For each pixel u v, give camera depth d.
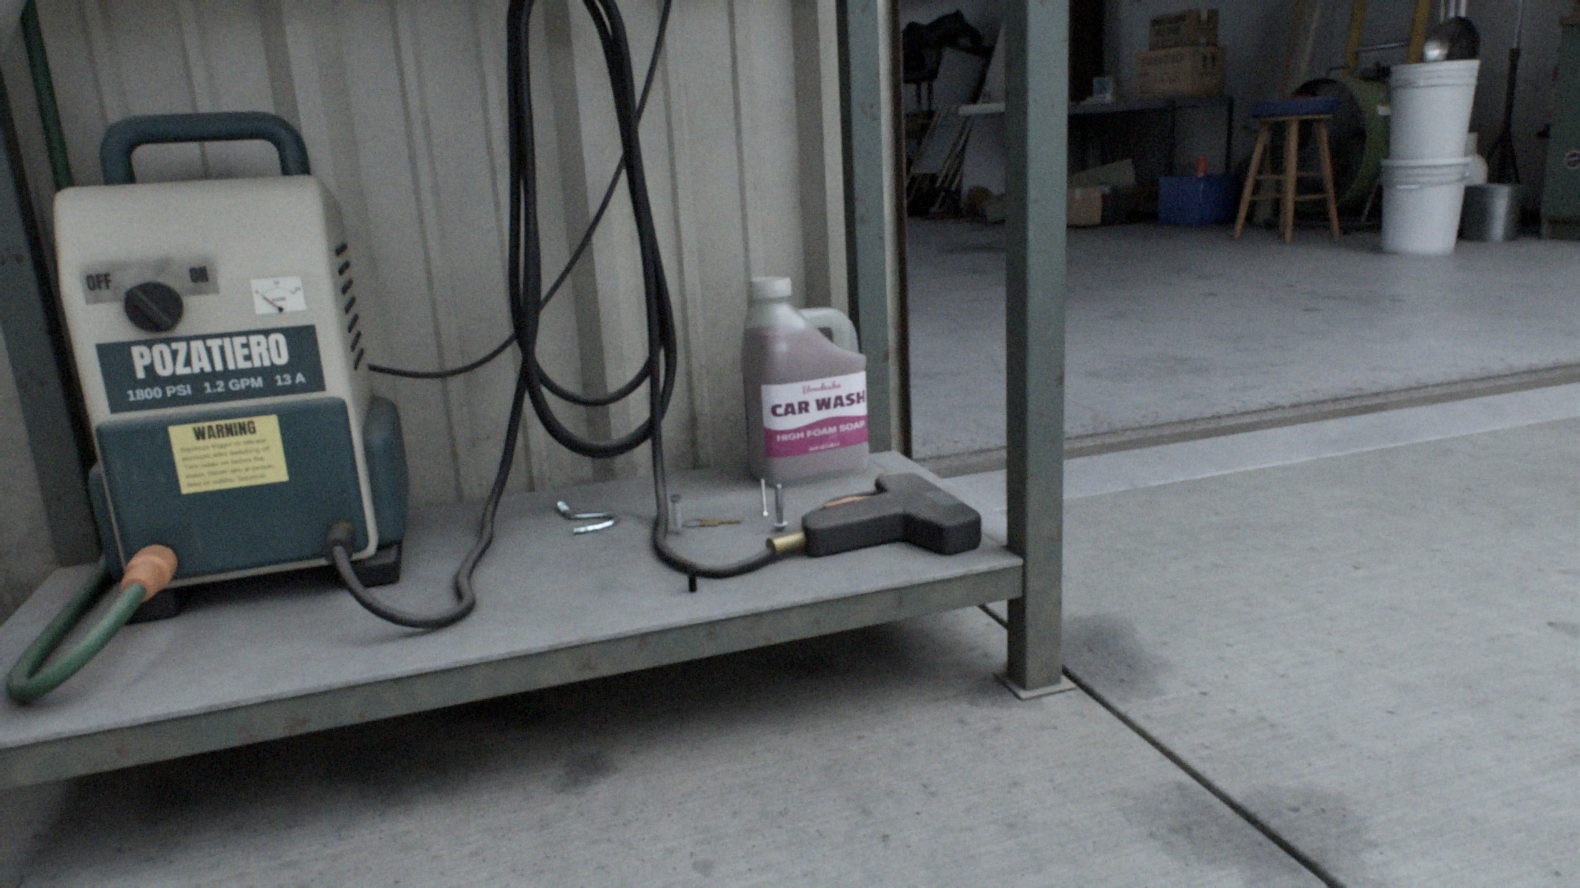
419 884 0.815
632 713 1.052
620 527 1.161
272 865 0.847
